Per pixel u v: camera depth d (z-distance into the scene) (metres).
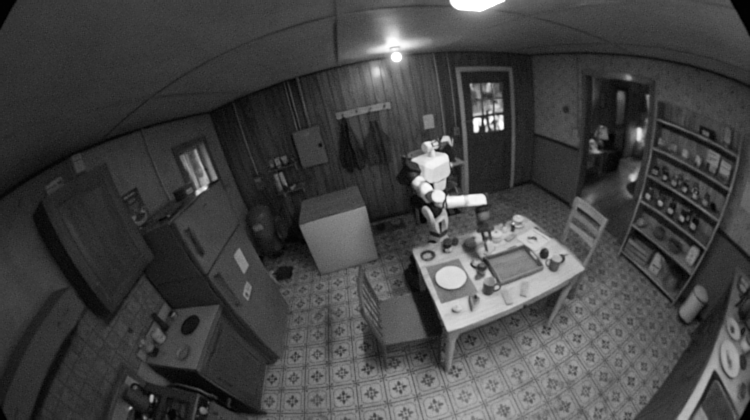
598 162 3.543
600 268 1.772
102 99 0.441
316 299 2.480
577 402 0.884
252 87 2.126
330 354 1.848
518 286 1.217
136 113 0.896
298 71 2.143
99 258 0.638
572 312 1.534
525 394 1.136
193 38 0.534
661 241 1.141
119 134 1.007
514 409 1.074
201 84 1.166
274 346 1.793
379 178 3.349
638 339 0.949
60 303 0.282
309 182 3.227
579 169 2.461
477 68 2.669
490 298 1.210
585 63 1.683
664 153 0.924
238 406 1.237
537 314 1.676
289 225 3.515
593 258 1.922
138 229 1.082
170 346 1.024
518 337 1.563
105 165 0.731
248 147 2.822
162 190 1.552
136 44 0.329
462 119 3.038
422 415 1.247
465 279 1.359
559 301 1.343
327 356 1.833
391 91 2.761
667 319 0.850
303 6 0.660
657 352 0.721
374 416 1.304
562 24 0.876
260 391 1.432
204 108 2.066
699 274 0.627
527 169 3.605
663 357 0.640
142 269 0.957
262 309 1.826
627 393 0.674
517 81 2.802
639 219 1.418
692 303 0.604
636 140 3.600
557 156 2.871
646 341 0.877
